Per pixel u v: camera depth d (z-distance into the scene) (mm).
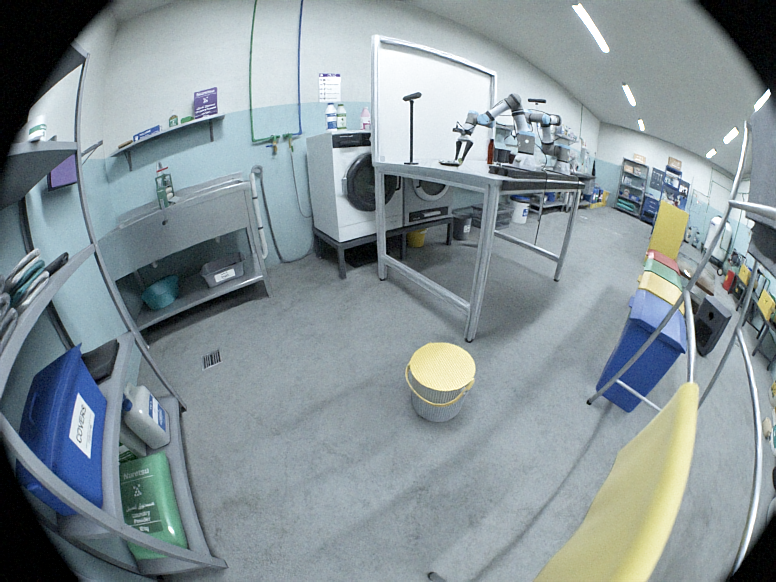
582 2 756
